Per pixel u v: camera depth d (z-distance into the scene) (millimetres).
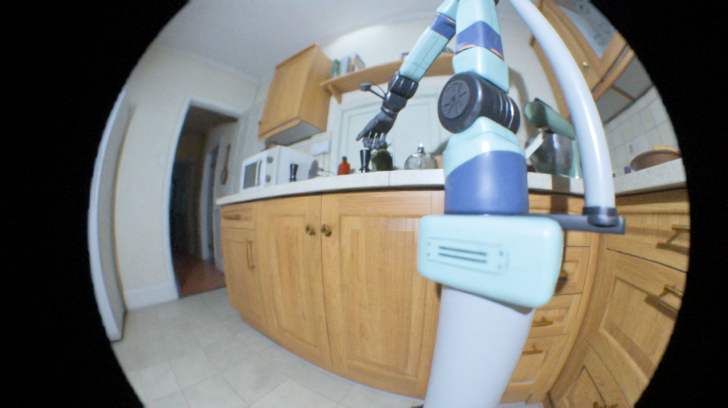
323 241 654
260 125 1180
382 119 541
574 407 179
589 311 328
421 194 532
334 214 632
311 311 711
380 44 1133
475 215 229
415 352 566
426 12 921
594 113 111
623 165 420
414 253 549
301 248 700
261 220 785
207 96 1080
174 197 3383
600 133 113
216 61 933
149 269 702
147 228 706
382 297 590
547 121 495
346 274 635
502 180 221
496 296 180
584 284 359
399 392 661
